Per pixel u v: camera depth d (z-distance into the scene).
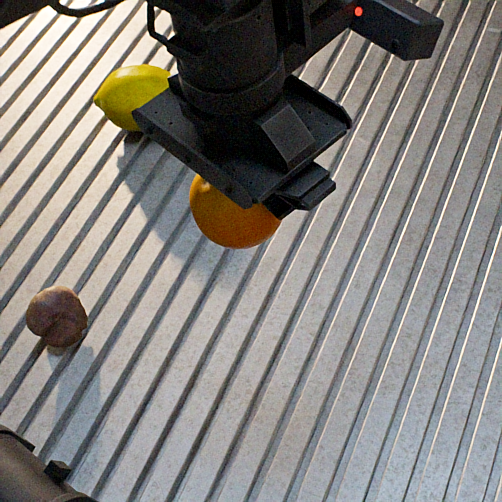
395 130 0.962
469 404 0.756
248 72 0.481
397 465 0.725
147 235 0.903
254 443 0.743
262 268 0.856
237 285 0.844
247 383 0.779
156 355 0.801
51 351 0.809
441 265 0.848
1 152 0.970
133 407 0.769
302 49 0.531
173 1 0.441
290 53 0.525
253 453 0.737
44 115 1.004
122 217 0.909
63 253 0.879
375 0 0.533
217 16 0.443
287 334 0.822
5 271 0.868
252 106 0.497
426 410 0.754
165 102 0.557
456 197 0.899
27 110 1.012
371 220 0.902
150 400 0.786
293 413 0.759
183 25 0.460
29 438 0.756
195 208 0.576
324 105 0.544
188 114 0.514
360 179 0.937
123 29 1.108
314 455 0.734
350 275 0.860
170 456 0.739
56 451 0.747
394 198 0.903
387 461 0.740
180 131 0.541
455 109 0.978
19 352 0.810
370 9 0.536
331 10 0.534
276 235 0.880
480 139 0.948
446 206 0.893
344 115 0.534
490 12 1.098
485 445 0.732
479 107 0.995
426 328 0.819
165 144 0.543
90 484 0.727
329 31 0.539
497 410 0.751
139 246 0.895
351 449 0.748
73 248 0.891
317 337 0.810
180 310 0.830
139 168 0.945
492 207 0.889
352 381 0.775
